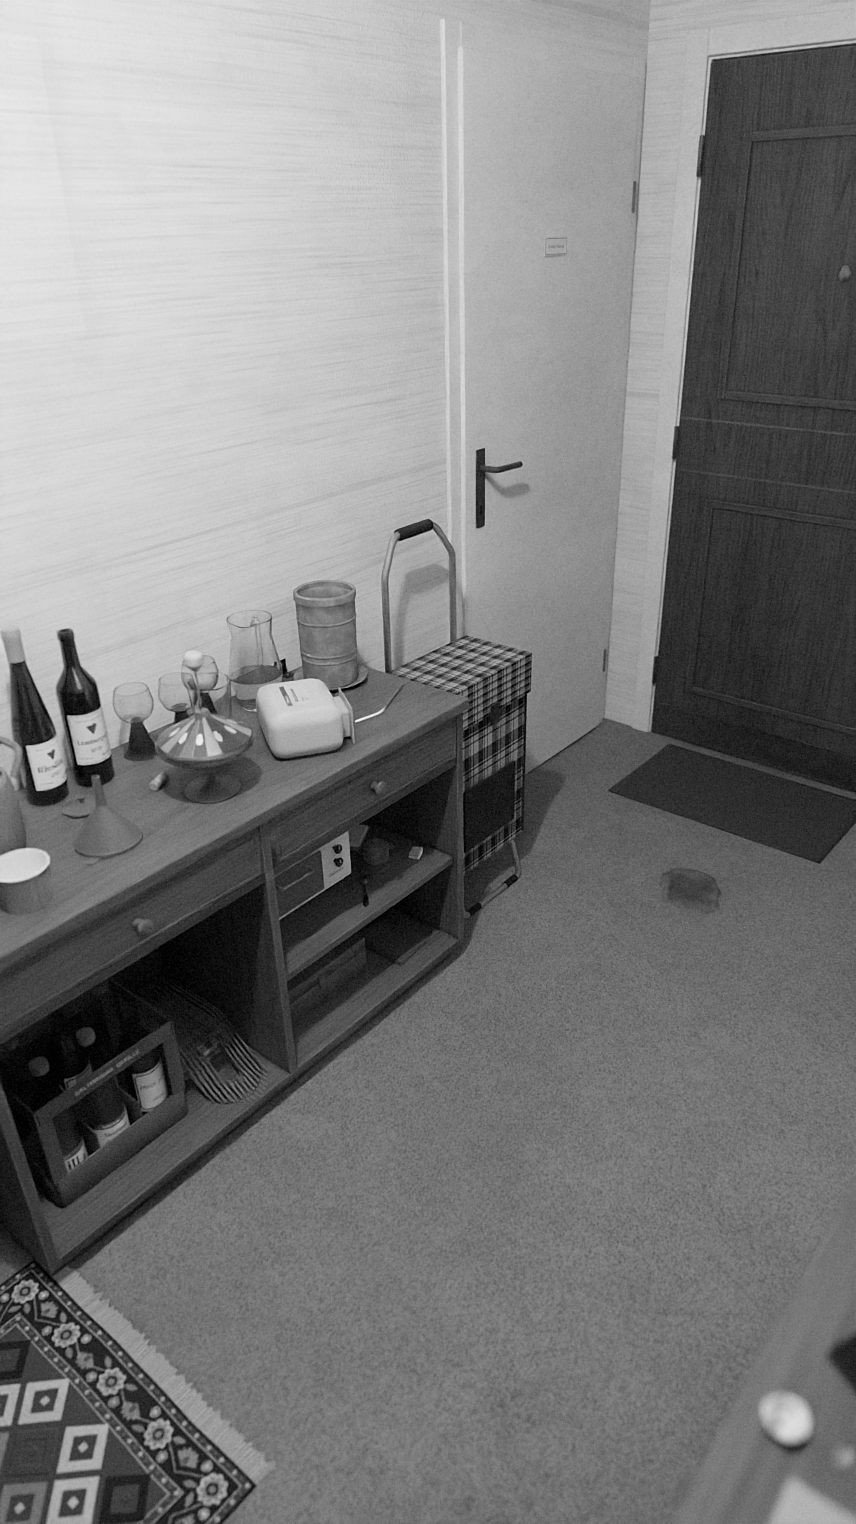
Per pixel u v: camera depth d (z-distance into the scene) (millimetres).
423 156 2218
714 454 3059
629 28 2649
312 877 2162
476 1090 2144
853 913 2651
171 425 1924
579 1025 2309
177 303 1855
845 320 2679
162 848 1685
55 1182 1783
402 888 2273
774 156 2632
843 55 2443
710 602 3262
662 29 2694
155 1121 1942
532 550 2983
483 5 2221
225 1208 1897
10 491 1715
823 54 2469
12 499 1722
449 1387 1590
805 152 2581
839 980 2420
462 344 2476
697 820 3075
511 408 2699
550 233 2606
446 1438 1521
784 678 3199
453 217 2329
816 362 2768
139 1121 1906
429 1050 2252
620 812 3137
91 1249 1825
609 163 2714
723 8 2581
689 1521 631
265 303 2009
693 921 2640
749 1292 1718
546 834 3036
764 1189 1902
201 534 2057
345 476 2327
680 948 2544
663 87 2752
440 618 2773
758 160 2660
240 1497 1450
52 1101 1723
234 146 1848
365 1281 1757
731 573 3175
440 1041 2276
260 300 1997
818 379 2782
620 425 3186
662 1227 1836
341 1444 1517
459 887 2416
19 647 1700
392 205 2191
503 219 2448
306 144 1970
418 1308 1710
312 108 1955
